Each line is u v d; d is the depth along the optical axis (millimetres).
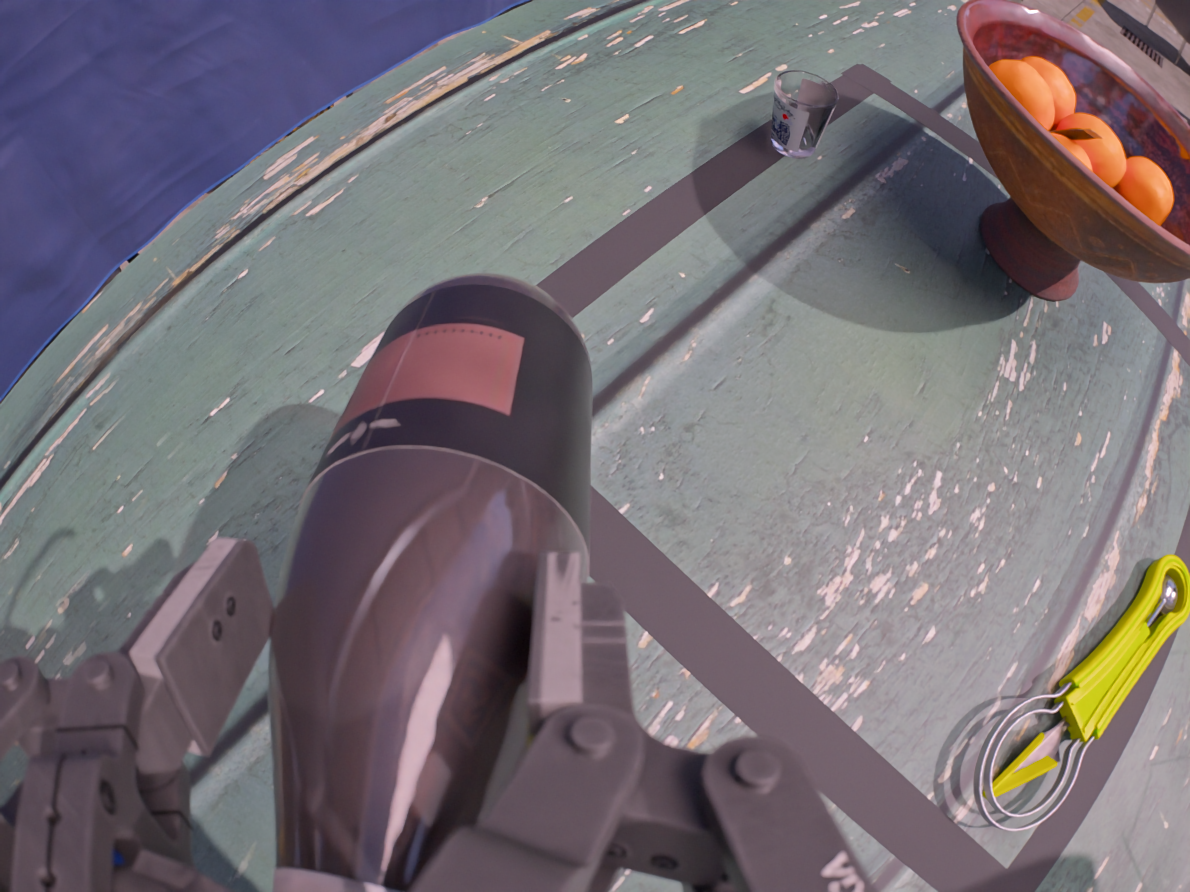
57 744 55
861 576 326
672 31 526
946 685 299
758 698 303
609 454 358
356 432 136
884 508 340
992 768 277
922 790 277
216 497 353
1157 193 282
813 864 52
